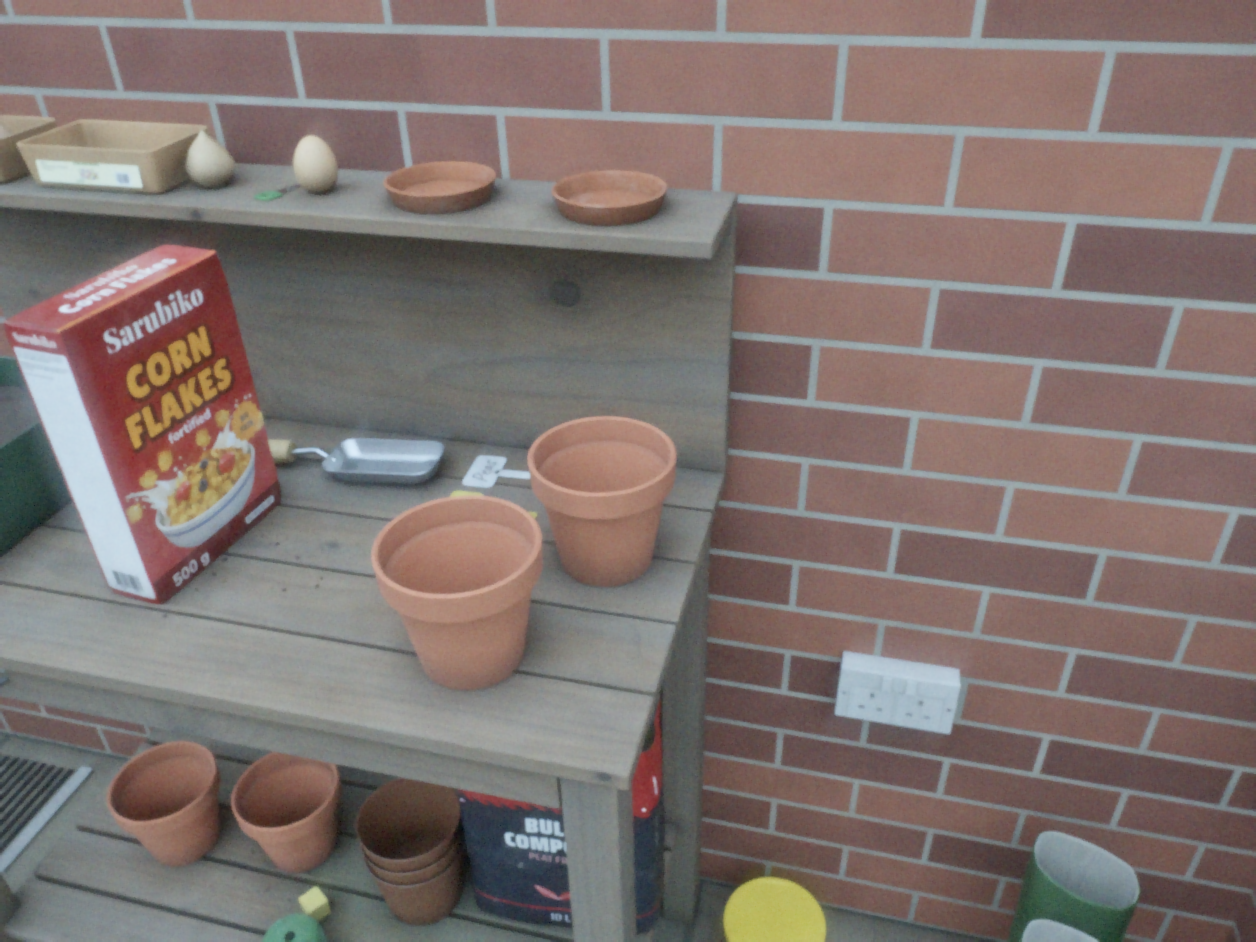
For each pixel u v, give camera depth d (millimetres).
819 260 1007
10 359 1165
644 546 948
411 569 865
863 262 997
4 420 1099
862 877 1514
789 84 923
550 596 954
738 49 917
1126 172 893
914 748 1341
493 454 1171
